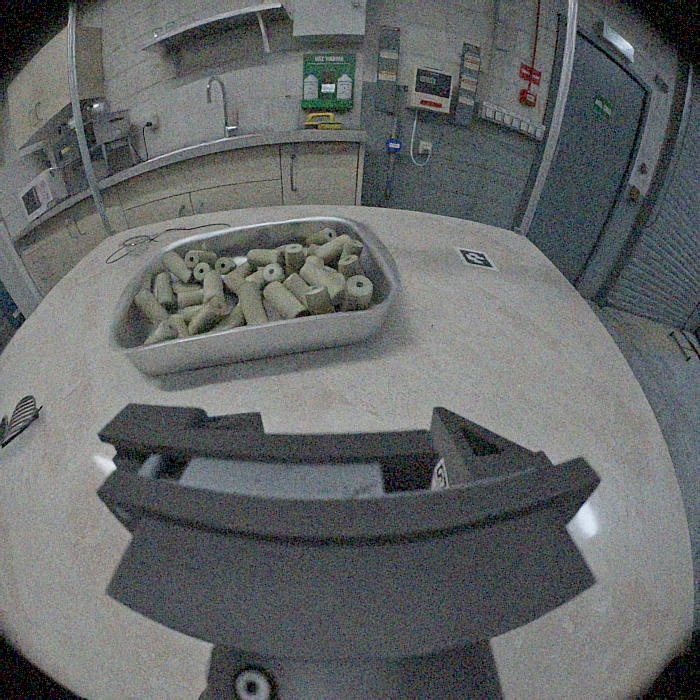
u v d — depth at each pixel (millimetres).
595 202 1129
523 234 626
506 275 437
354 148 720
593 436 218
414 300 357
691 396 1054
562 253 1521
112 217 773
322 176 800
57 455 161
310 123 872
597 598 95
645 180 800
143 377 248
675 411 967
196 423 56
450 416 98
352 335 273
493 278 422
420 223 568
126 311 244
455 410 245
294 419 232
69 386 223
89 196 650
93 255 505
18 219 573
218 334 214
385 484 50
